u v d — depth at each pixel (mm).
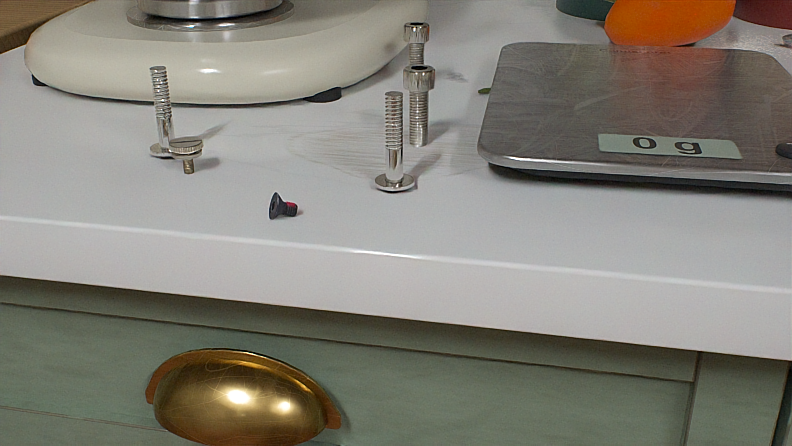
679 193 373
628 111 422
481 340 376
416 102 418
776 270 308
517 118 413
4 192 378
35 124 465
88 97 511
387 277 327
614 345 363
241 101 480
